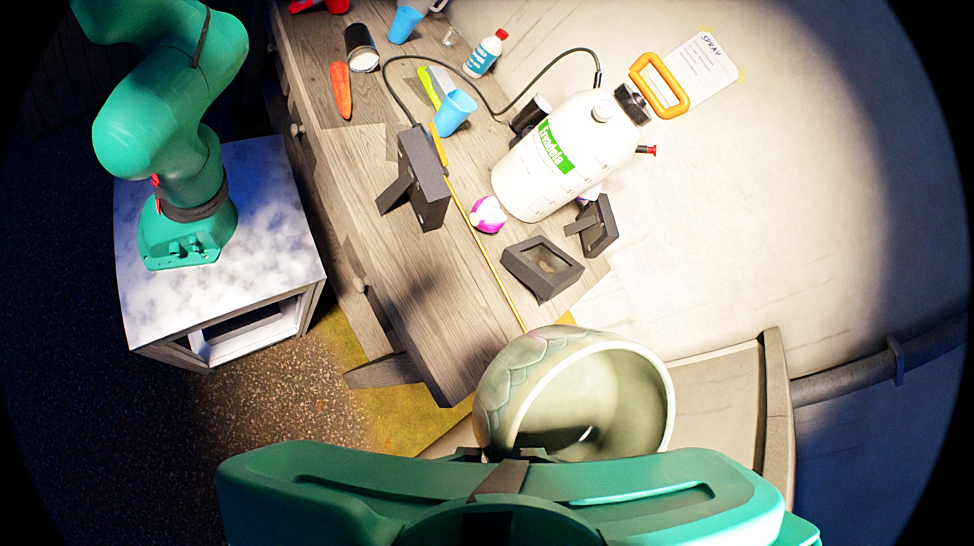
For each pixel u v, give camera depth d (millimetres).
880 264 323
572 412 217
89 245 581
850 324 415
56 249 451
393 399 1214
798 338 543
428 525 59
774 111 439
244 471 64
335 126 496
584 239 801
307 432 969
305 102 472
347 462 105
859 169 318
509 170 622
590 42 681
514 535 57
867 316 371
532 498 64
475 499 63
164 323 358
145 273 352
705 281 715
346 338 1191
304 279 548
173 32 150
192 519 568
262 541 51
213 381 822
